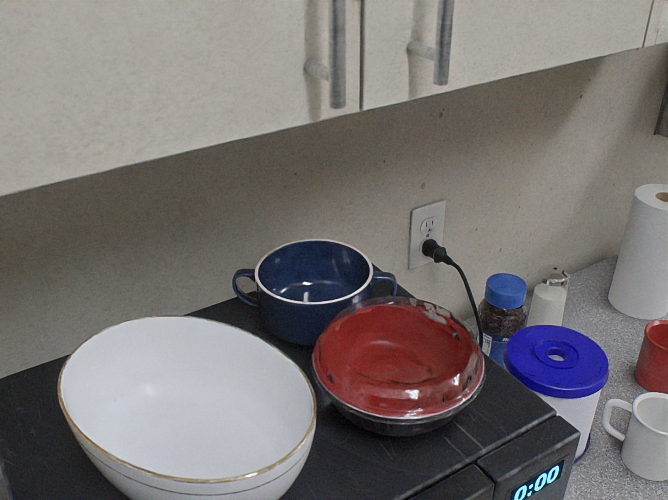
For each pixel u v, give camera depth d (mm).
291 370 605
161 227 851
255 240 939
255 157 878
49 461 620
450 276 1208
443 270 1190
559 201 1282
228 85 463
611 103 1229
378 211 1040
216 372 674
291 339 737
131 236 834
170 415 657
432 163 1055
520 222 1246
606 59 1165
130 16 408
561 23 608
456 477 601
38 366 732
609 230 1426
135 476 508
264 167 892
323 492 587
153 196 826
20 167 414
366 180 998
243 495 507
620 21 650
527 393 688
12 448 633
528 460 617
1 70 384
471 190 1133
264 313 747
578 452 966
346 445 632
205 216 878
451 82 570
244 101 475
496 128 1096
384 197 1033
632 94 1251
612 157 1309
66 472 609
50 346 844
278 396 632
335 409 672
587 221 1365
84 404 621
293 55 479
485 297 1082
